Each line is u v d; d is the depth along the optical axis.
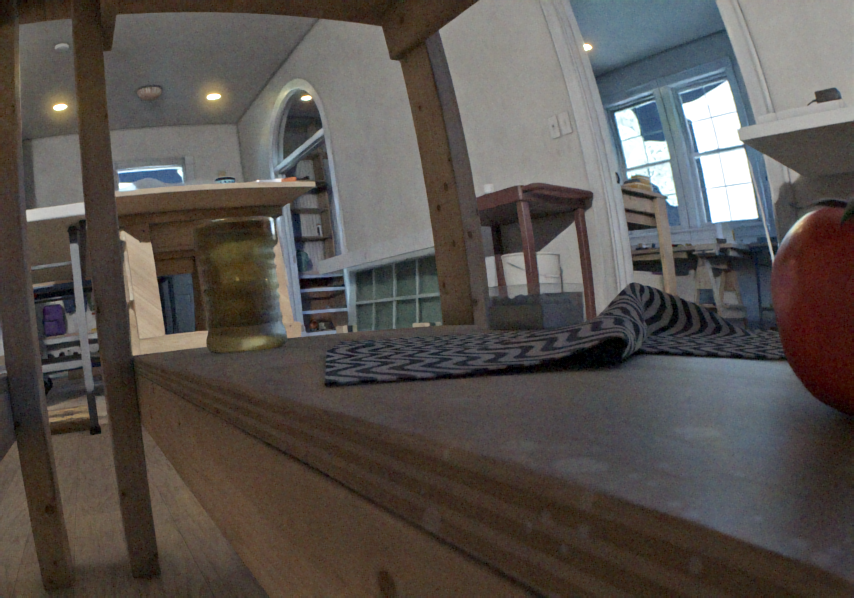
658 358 0.197
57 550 0.750
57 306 7.106
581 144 2.121
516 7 2.184
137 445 0.751
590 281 2.279
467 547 0.092
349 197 4.744
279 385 0.220
